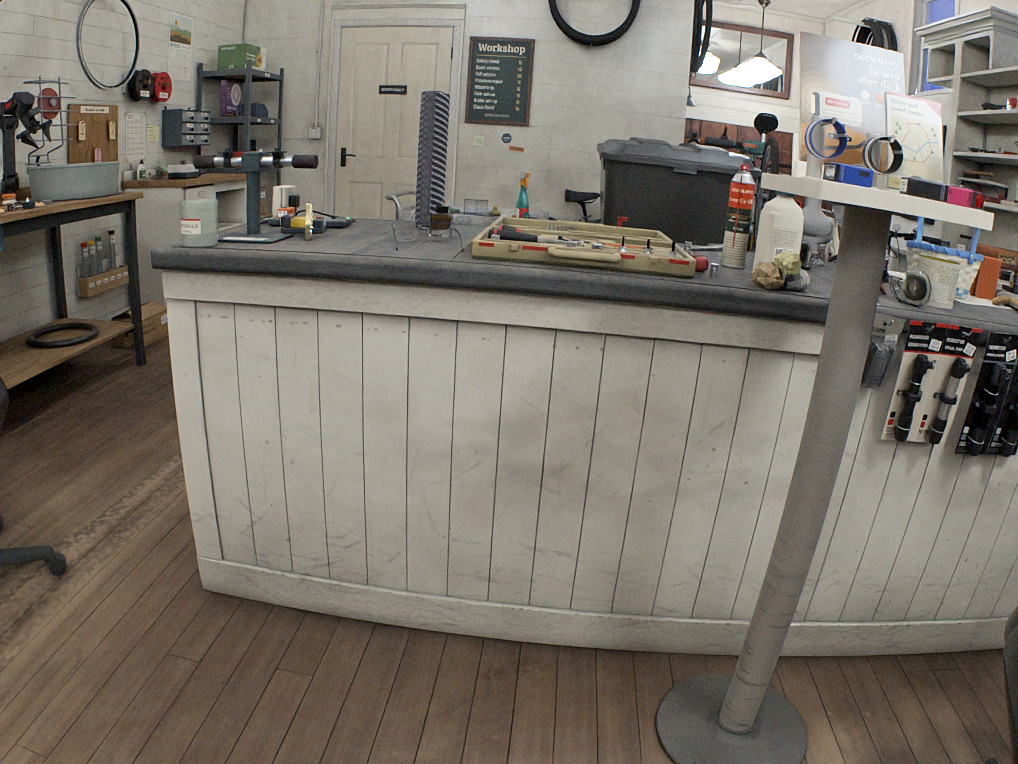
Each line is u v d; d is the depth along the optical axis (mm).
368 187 4989
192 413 1407
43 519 1743
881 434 1276
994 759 979
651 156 2463
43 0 2509
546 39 4512
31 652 1226
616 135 4689
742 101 6318
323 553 1497
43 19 2550
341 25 4586
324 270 1241
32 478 1955
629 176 2497
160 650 1332
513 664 1432
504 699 1325
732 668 1430
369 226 1709
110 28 3095
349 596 1514
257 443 1421
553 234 1507
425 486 1411
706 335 1235
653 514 1381
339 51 4662
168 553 1692
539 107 4678
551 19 4462
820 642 1441
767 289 1229
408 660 1419
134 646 1327
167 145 3872
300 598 1534
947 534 1334
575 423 1332
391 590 1502
